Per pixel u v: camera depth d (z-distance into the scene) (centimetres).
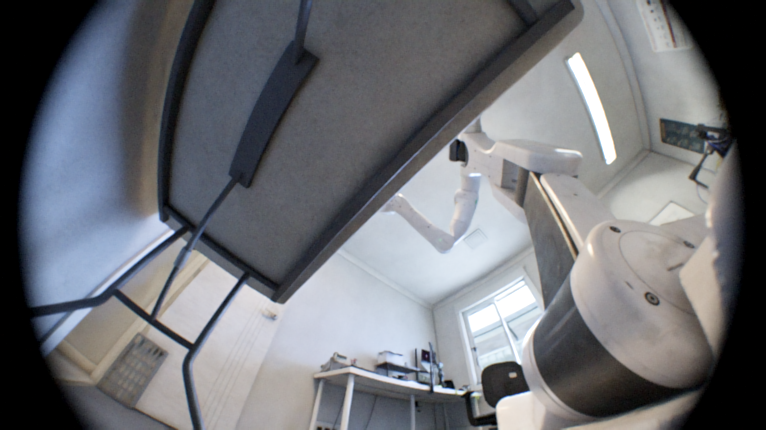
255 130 30.8
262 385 108.1
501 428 15.5
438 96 27.5
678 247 7.0
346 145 33.3
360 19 21.3
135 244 42.4
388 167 32.4
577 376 9.9
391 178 33.5
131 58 14.9
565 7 13.8
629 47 82.2
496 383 118.1
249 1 18.2
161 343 71.4
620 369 6.5
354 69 25.9
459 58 23.7
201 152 34.3
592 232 12.1
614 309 7.5
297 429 99.2
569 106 144.3
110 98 15.7
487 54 22.6
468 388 184.7
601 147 156.3
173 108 26.8
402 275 300.5
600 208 19.0
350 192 38.5
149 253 32.4
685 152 85.6
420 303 331.6
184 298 98.9
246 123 31.0
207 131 31.6
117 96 16.8
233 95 27.8
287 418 101.4
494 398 109.6
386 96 28.2
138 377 50.3
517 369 122.9
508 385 112.9
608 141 147.4
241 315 124.3
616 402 6.6
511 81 24.4
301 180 37.6
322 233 44.9
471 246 258.0
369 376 116.5
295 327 161.5
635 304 6.2
